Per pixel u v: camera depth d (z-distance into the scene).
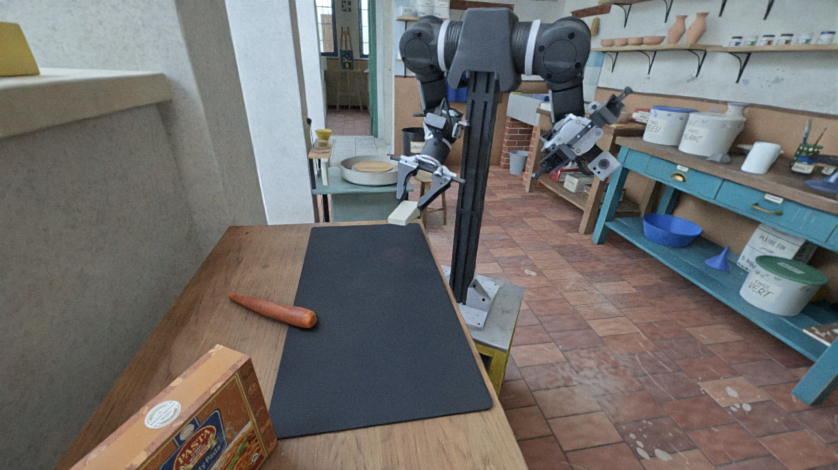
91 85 0.463
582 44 0.640
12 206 0.379
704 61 2.213
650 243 2.124
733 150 1.940
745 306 1.583
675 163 1.842
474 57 0.716
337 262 0.662
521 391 1.341
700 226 2.292
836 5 1.601
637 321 1.745
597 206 2.523
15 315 0.376
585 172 0.628
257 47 1.801
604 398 1.328
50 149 0.430
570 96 0.718
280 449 0.348
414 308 0.549
